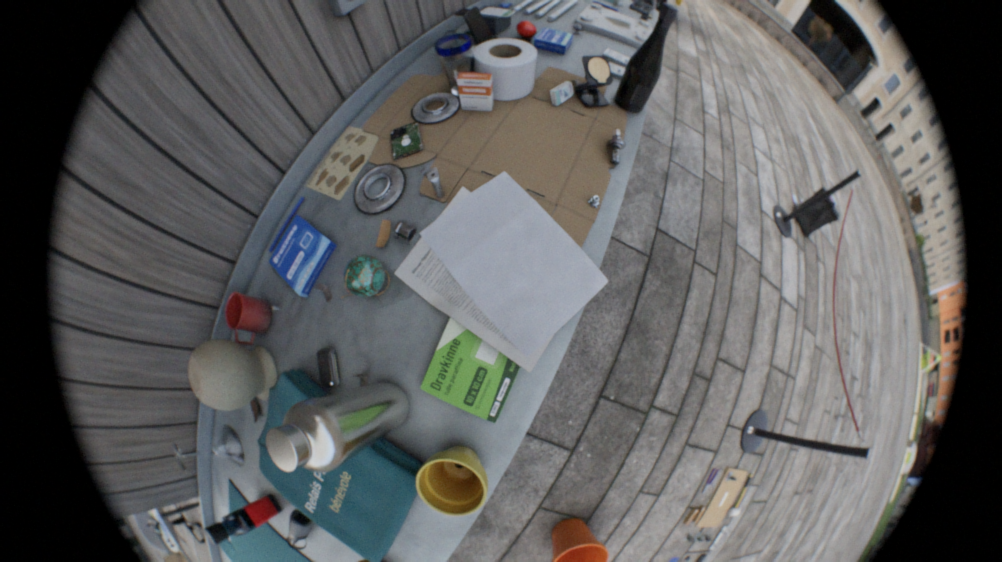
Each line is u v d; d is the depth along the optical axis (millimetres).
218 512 251
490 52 495
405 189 503
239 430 359
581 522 910
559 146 527
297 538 257
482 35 594
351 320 438
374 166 521
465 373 395
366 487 310
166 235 200
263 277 457
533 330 426
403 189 500
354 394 284
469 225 478
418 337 432
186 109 147
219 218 326
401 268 461
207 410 333
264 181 412
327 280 456
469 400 384
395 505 299
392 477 314
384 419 304
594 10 722
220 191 308
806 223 1293
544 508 981
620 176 514
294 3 210
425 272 459
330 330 432
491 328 416
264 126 343
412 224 484
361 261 392
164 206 179
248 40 185
